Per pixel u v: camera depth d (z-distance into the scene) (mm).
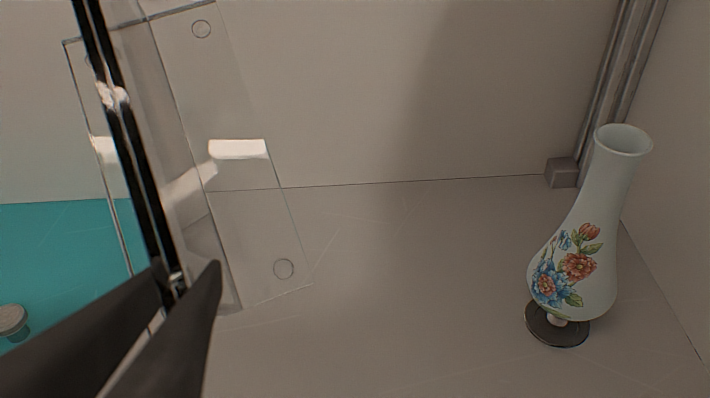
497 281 538
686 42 463
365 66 548
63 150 601
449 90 571
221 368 478
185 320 123
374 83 562
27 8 493
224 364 481
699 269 463
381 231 594
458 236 585
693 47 454
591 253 408
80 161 612
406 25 521
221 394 460
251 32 518
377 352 484
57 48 520
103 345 125
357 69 550
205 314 134
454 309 515
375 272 552
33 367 102
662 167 509
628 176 366
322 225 604
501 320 504
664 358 470
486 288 532
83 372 116
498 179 651
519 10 516
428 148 622
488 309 514
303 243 585
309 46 531
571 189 634
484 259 560
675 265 497
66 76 541
